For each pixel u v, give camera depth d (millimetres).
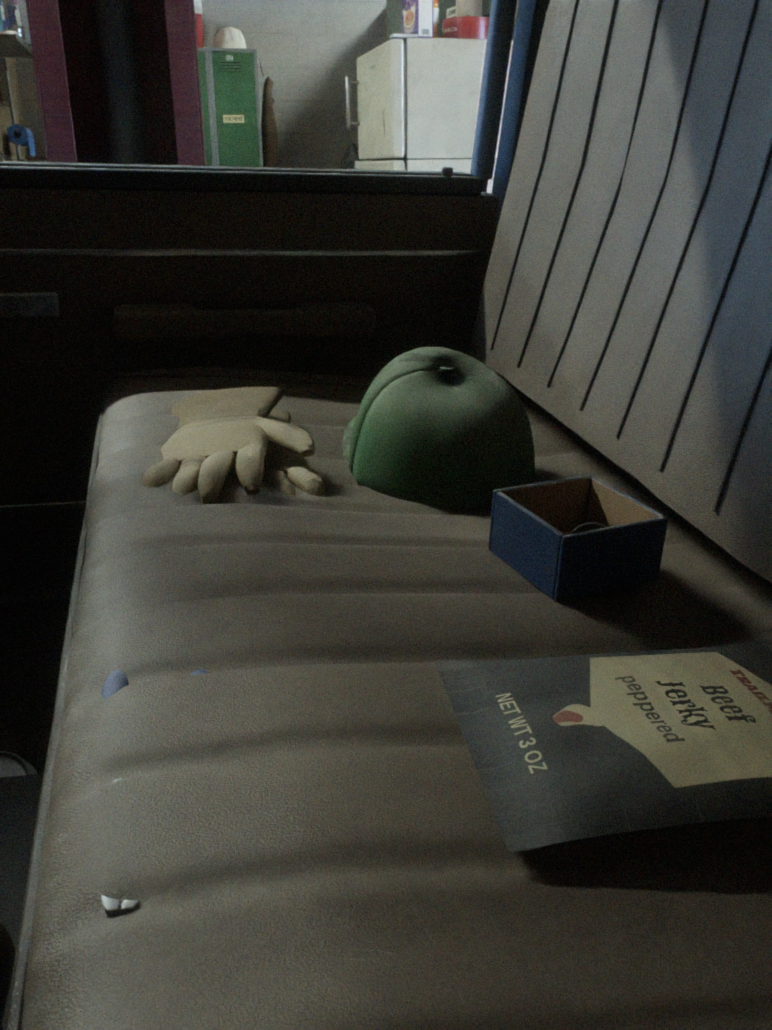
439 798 423
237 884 370
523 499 682
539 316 976
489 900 378
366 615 569
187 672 509
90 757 441
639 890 397
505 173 1210
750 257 642
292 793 412
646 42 827
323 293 1160
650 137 816
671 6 789
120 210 1064
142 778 423
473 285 1202
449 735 472
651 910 390
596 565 621
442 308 1205
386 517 747
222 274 1121
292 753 440
